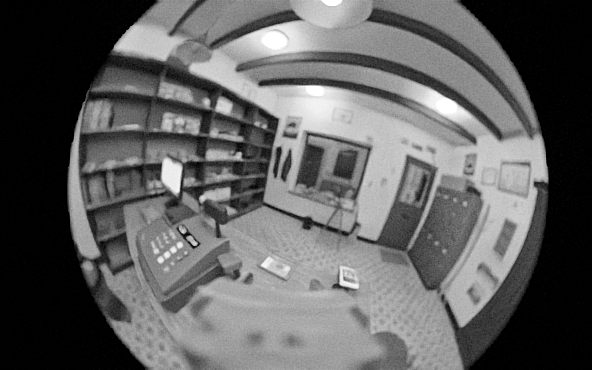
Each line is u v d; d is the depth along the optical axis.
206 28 0.495
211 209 0.410
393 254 2.472
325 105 2.664
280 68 1.678
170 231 0.350
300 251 2.139
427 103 1.306
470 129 1.033
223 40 0.740
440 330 0.494
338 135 2.701
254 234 2.241
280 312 0.051
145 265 0.191
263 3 0.370
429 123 1.809
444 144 1.947
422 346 0.410
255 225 2.529
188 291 0.249
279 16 0.535
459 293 0.729
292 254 2.016
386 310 1.104
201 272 0.325
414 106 1.454
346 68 1.385
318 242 2.527
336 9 0.192
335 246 2.504
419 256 1.973
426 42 0.389
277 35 0.857
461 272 0.917
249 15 0.504
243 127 2.235
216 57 1.084
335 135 2.727
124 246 0.472
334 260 2.079
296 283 0.536
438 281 1.253
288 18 0.546
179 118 0.977
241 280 0.095
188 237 0.370
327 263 1.975
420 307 1.025
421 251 1.977
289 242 2.311
